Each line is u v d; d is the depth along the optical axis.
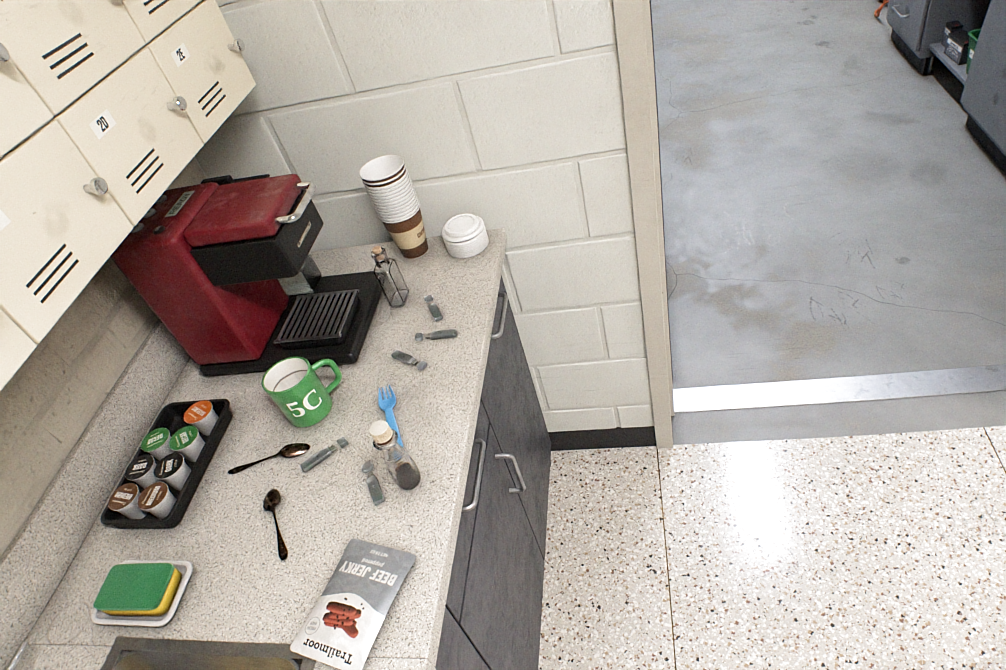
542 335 1.688
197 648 0.839
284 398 1.030
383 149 1.337
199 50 1.046
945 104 2.982
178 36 0.997
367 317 1.228
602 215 1.406
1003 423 1.795
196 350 1.179
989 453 1.743
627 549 1.778
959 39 2.853
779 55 3.679
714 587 1.656
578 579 1.747
